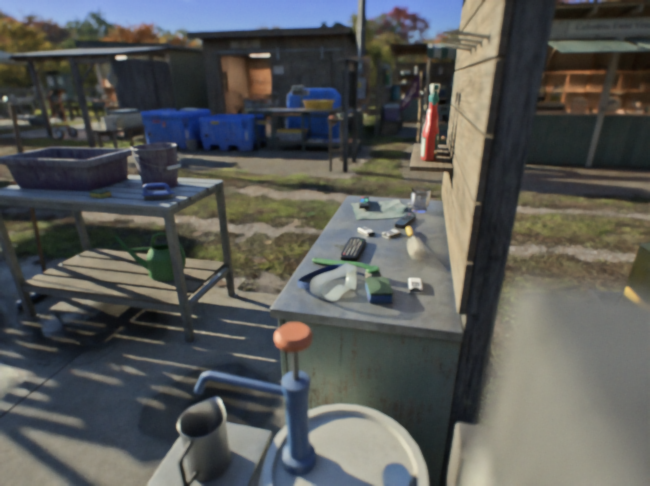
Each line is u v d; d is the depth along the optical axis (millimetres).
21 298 2462
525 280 2952
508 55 711
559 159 6883
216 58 11160
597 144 6660
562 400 95
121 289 2343
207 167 6944
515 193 799
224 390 1920
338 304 1047
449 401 1029
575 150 6772
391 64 29033
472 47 1011
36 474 1515
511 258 3315
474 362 972
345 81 5966
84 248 2901
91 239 3774
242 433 1004
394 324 962
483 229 842
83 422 1745
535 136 6833
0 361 2131
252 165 7088
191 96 12769
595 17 6443
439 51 5859
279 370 2052
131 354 2180
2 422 1748
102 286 2379
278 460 851
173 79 11786
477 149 831
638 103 6483
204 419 936
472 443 713
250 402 1849
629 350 106
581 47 5567
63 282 2429
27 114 17509
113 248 3560
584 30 6092
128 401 1859
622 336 111
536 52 700
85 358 2150
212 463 867
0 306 2652
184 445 853
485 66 818
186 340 2267
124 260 2736
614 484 72
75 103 17472
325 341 1049
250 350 2207
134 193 2199
